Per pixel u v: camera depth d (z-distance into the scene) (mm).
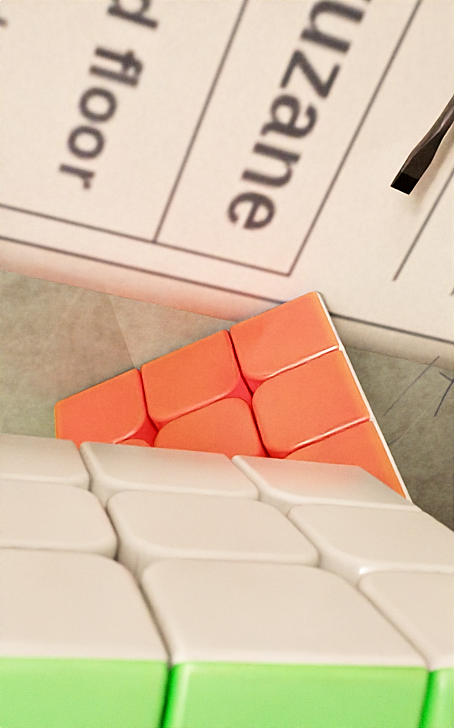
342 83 159
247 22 150
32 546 77
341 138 165
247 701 63
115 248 170
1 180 158
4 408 187
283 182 168
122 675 60
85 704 60
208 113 158
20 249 166
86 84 151
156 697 61
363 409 155
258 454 157
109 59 149
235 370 173
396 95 162
